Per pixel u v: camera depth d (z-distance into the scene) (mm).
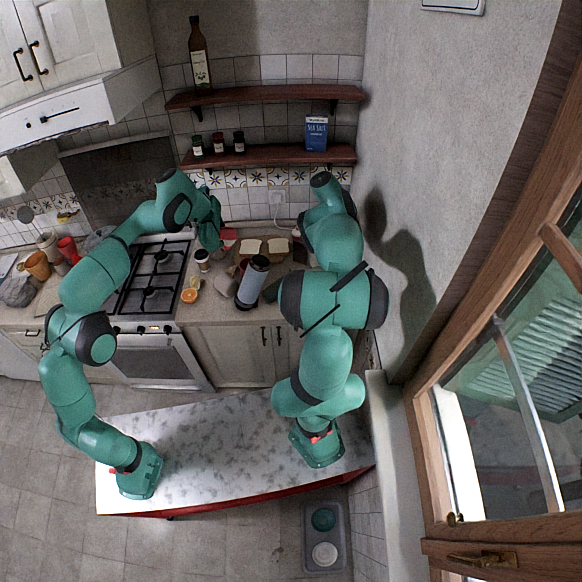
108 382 1849
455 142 477
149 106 1050
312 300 552
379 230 1007
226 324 1236
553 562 225
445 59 440
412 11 503
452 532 506
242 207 1493
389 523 690
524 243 360
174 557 1328
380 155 918
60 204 1384
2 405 1846
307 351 574
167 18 785
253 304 1223
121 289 1347
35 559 1206
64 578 1168
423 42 500
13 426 1749
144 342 1384
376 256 1063
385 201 919
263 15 807
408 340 789
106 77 619
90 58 639
